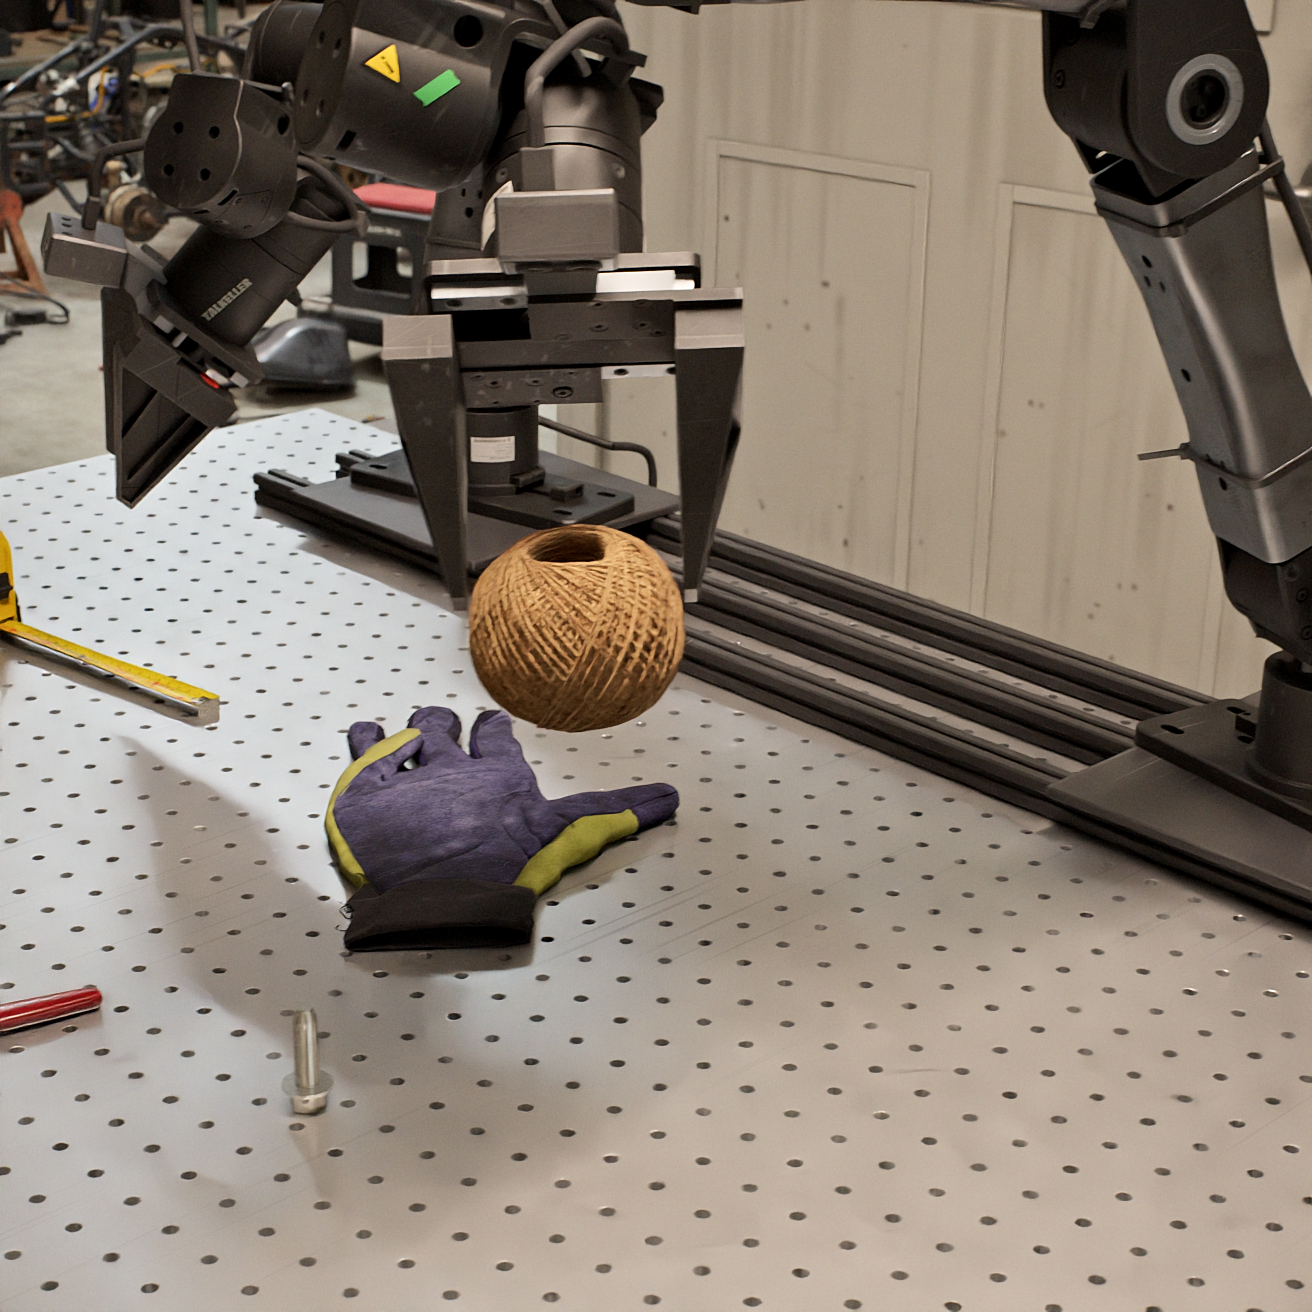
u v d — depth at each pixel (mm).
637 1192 955
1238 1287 906
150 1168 964
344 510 1628
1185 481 2432
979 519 2589
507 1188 956
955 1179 967
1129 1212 949
